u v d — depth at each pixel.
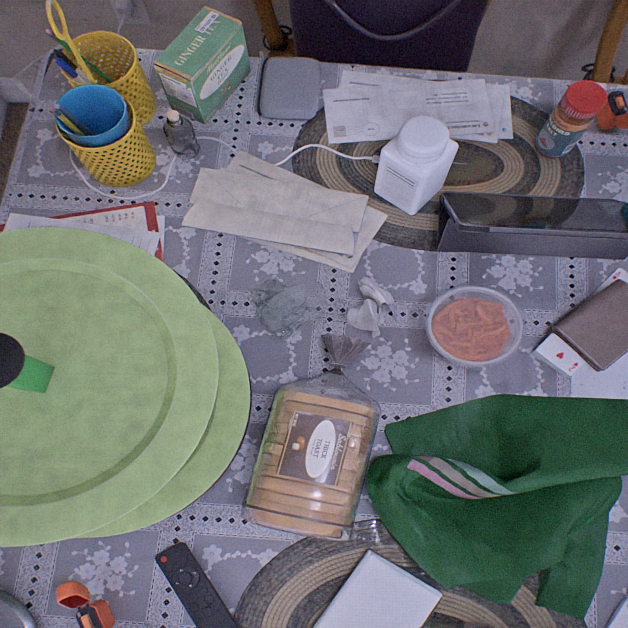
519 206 0.898
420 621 0.792
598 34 1.566
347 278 0.942
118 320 0.675
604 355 0.875
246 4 1.499
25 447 0.638
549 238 0.905
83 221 0.964
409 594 0.801
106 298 0.681
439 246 0.937
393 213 0.967
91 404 0.650
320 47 1.153
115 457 0.635
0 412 0.648
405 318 0.925
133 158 0.922
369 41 1.132
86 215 0.967
